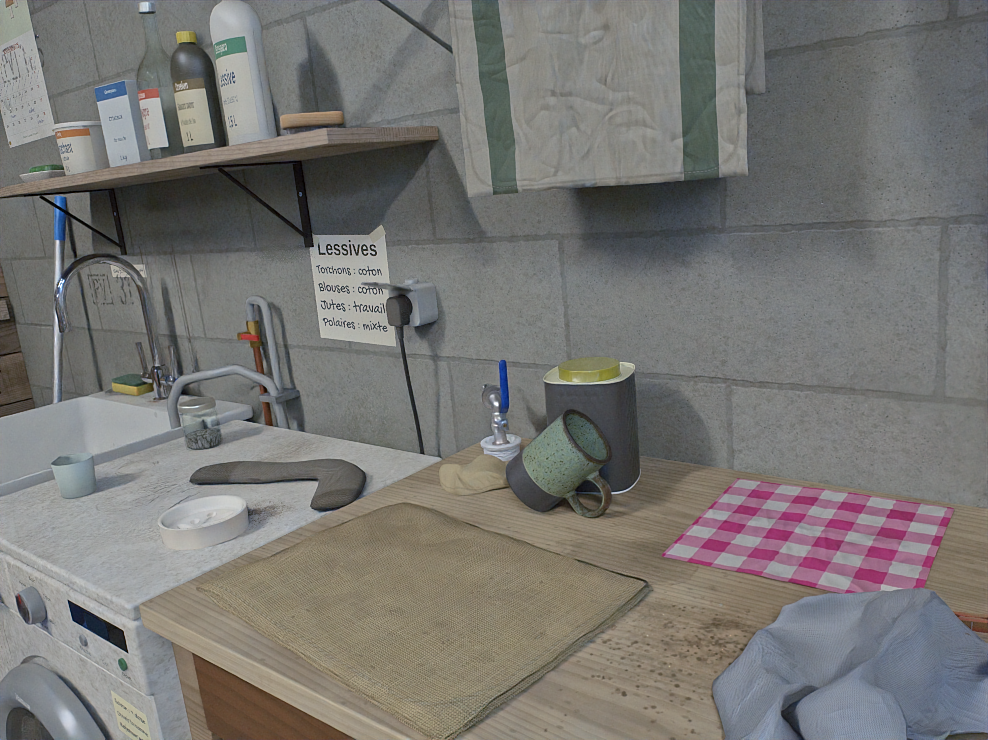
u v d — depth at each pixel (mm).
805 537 884
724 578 816
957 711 584
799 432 1032
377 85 1341
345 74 1380
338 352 1574
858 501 957
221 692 842
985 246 855
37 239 2295
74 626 1073
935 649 585
